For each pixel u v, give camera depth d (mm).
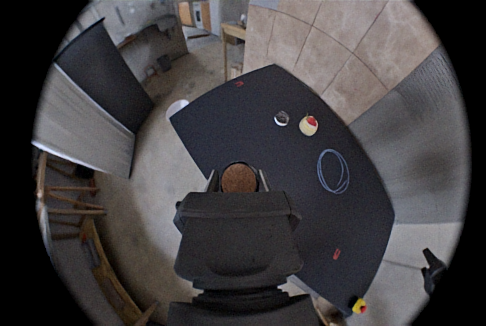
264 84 510
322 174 402
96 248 383
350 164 440
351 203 381
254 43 637
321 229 337
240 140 399
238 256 53
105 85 440
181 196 947
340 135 483
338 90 473
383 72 230
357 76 343
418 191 258
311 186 381
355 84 376
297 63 549
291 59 556
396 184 402
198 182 1010
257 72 539
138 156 980
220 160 369
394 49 134
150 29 808
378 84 280
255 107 453
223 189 147
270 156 395
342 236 334
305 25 345
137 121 989
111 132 623
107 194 762
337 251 313
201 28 2144
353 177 421
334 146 454
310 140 441
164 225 835
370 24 145
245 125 420
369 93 342
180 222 76
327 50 371
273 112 457
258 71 543
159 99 1244
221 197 89
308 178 389
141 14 523
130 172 910
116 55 403
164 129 1120
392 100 263
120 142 748
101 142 508
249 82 502
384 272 562
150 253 711
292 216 84
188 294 645
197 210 75
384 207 400
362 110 422
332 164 422
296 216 85
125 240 675
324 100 583
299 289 776
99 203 693
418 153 226
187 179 1002
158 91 1289
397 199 417
